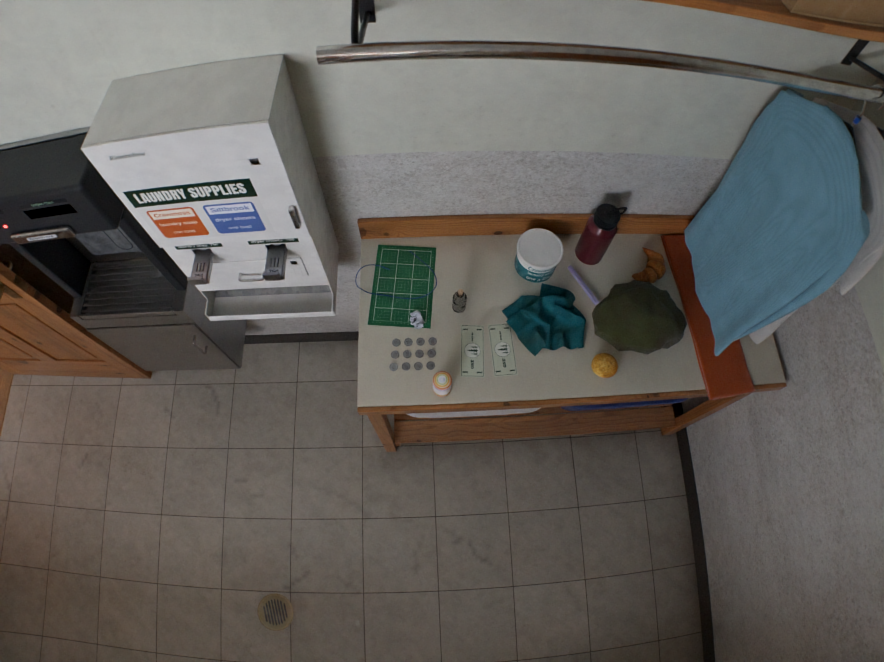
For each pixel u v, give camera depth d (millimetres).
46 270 1307
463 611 1870
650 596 1879
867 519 1018
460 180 1330
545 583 1913
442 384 1280
